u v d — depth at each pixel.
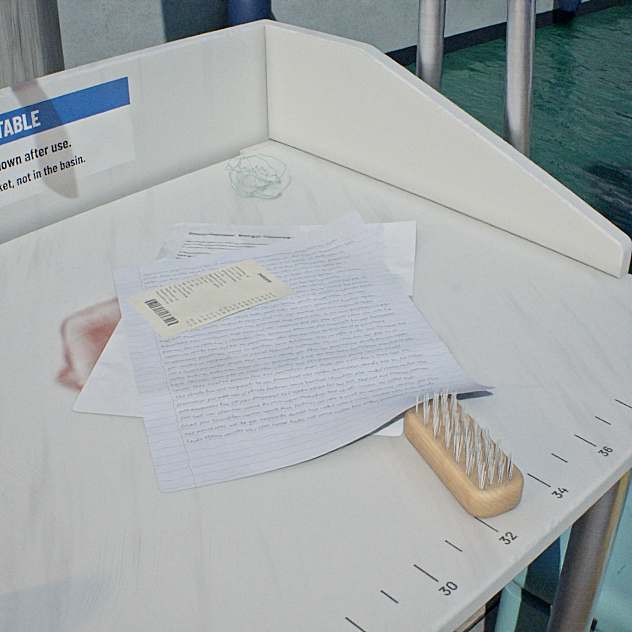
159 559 0.475
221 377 0.610
